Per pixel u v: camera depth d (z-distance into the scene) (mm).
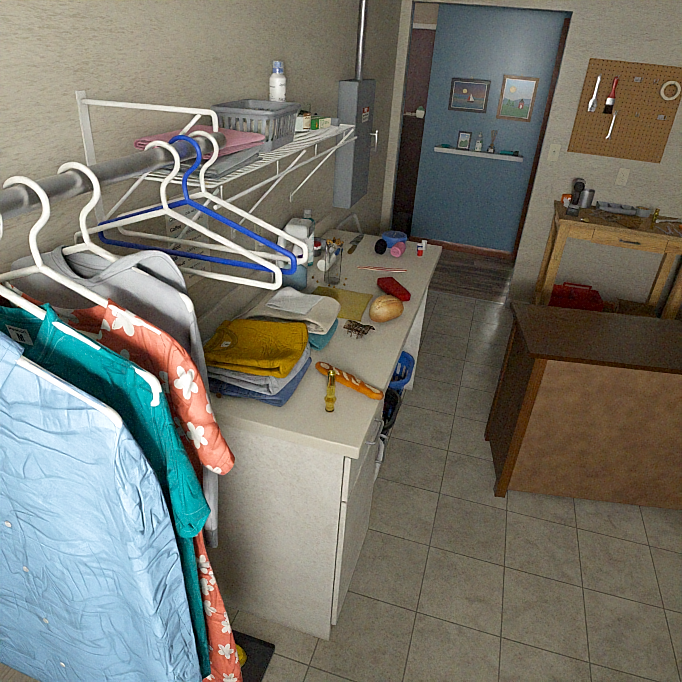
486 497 2349
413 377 3004
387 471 2459
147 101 1181
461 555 2067
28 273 626
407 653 1711
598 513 2297
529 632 1796
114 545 614
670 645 1769
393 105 3655
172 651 678
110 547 622
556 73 4224
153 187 1270
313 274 2196
